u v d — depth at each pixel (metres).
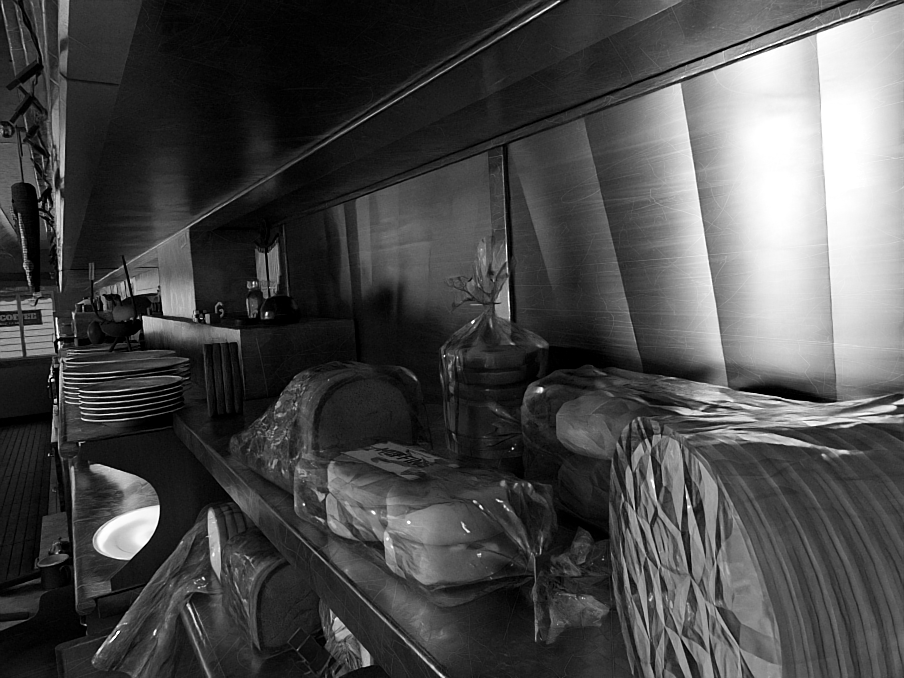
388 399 0.559
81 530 1.246
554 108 0.642
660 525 0.235
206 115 0.601
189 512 1.035
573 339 0.682
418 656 0.311
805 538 0.176
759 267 0.494
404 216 0.982
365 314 1.143
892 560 0.174
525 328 0.751
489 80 0.517
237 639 0.777
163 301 2.068
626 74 0.545
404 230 0.986
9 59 2.096
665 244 0.568
